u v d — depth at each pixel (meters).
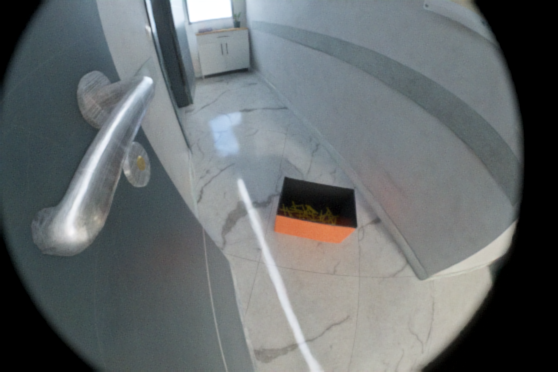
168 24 1.464
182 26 1.903
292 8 1.328
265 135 1.710
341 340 0.574
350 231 0.826
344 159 1.338
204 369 0.144
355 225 0.813
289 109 2.047
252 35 2.517
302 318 0.689
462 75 0.379
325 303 0.732
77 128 0.093
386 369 0.364
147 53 0.729
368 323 0.610
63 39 0.065
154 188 0.219
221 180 1.340
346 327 0.621
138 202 0.170
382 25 0.659
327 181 1.302
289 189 1.107
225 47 2.591
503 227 0.230
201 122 1.911
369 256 0.883
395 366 0.355
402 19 0.537
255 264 0.910
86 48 0.096
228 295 0.510
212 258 0.456
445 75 0.458
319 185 1.001
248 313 0.721
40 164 0.056
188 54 2.248
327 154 1.507
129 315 0.091
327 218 1.087
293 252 0.951
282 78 2.009
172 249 0.225
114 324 0.070
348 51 0.952
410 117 0.707
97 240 0.093
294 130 1.757
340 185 1.270
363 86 0.954
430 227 0.666
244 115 1.976
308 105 1.647
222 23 2.490
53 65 0.062
